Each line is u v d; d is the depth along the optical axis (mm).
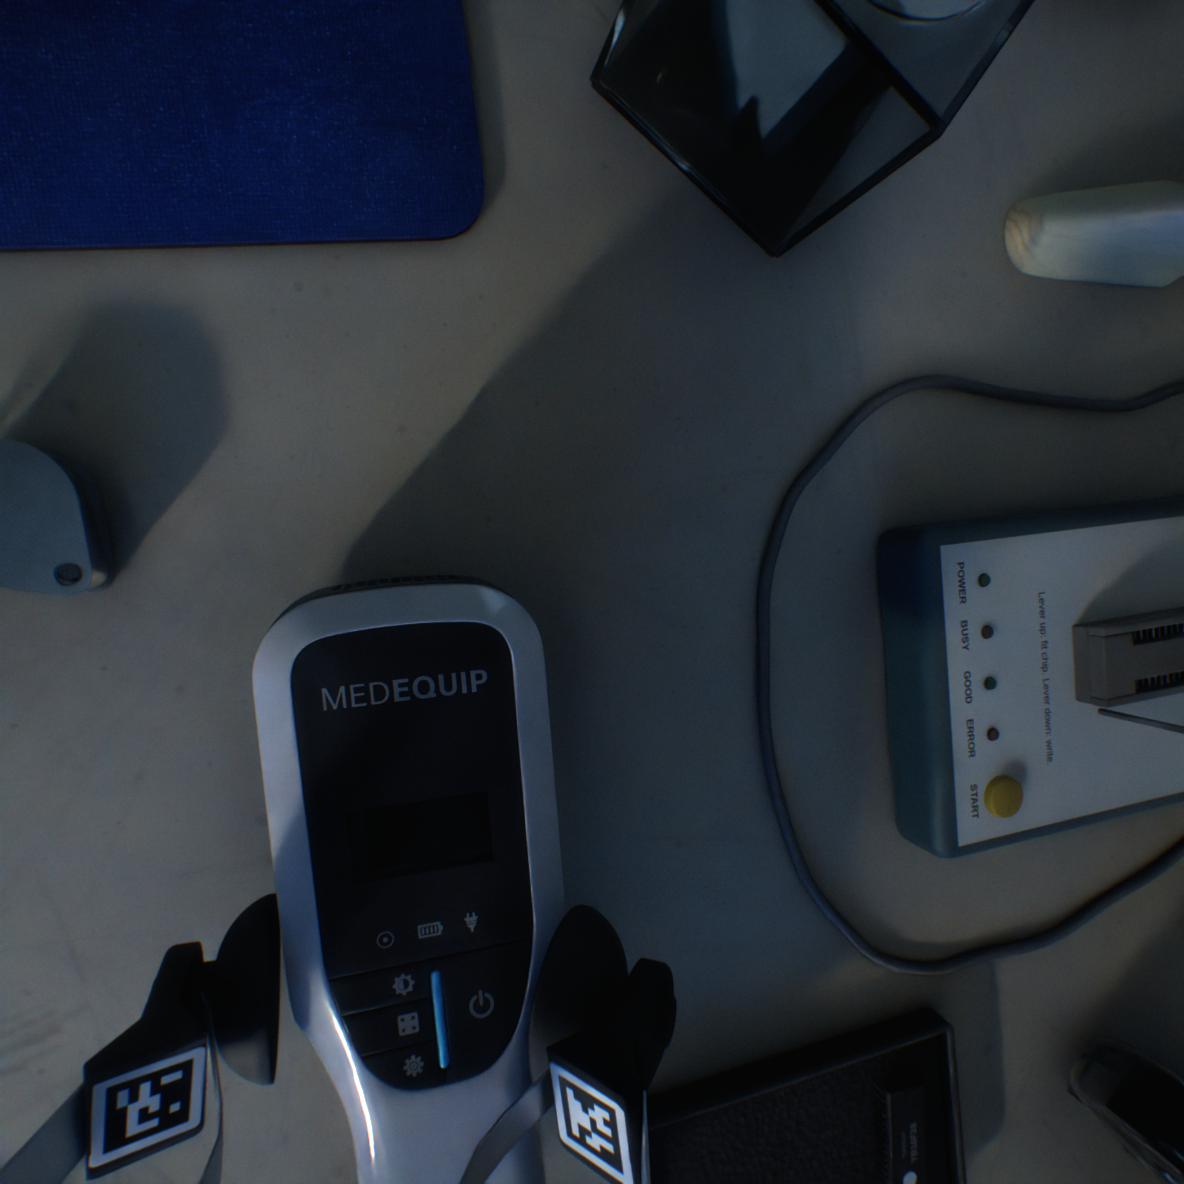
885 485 263
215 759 212
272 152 205
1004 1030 287
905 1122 260
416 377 222
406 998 172
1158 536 257
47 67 191
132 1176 211
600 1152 142
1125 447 290
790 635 257
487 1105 175
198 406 207
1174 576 260
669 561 244
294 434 214
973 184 267
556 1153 243
